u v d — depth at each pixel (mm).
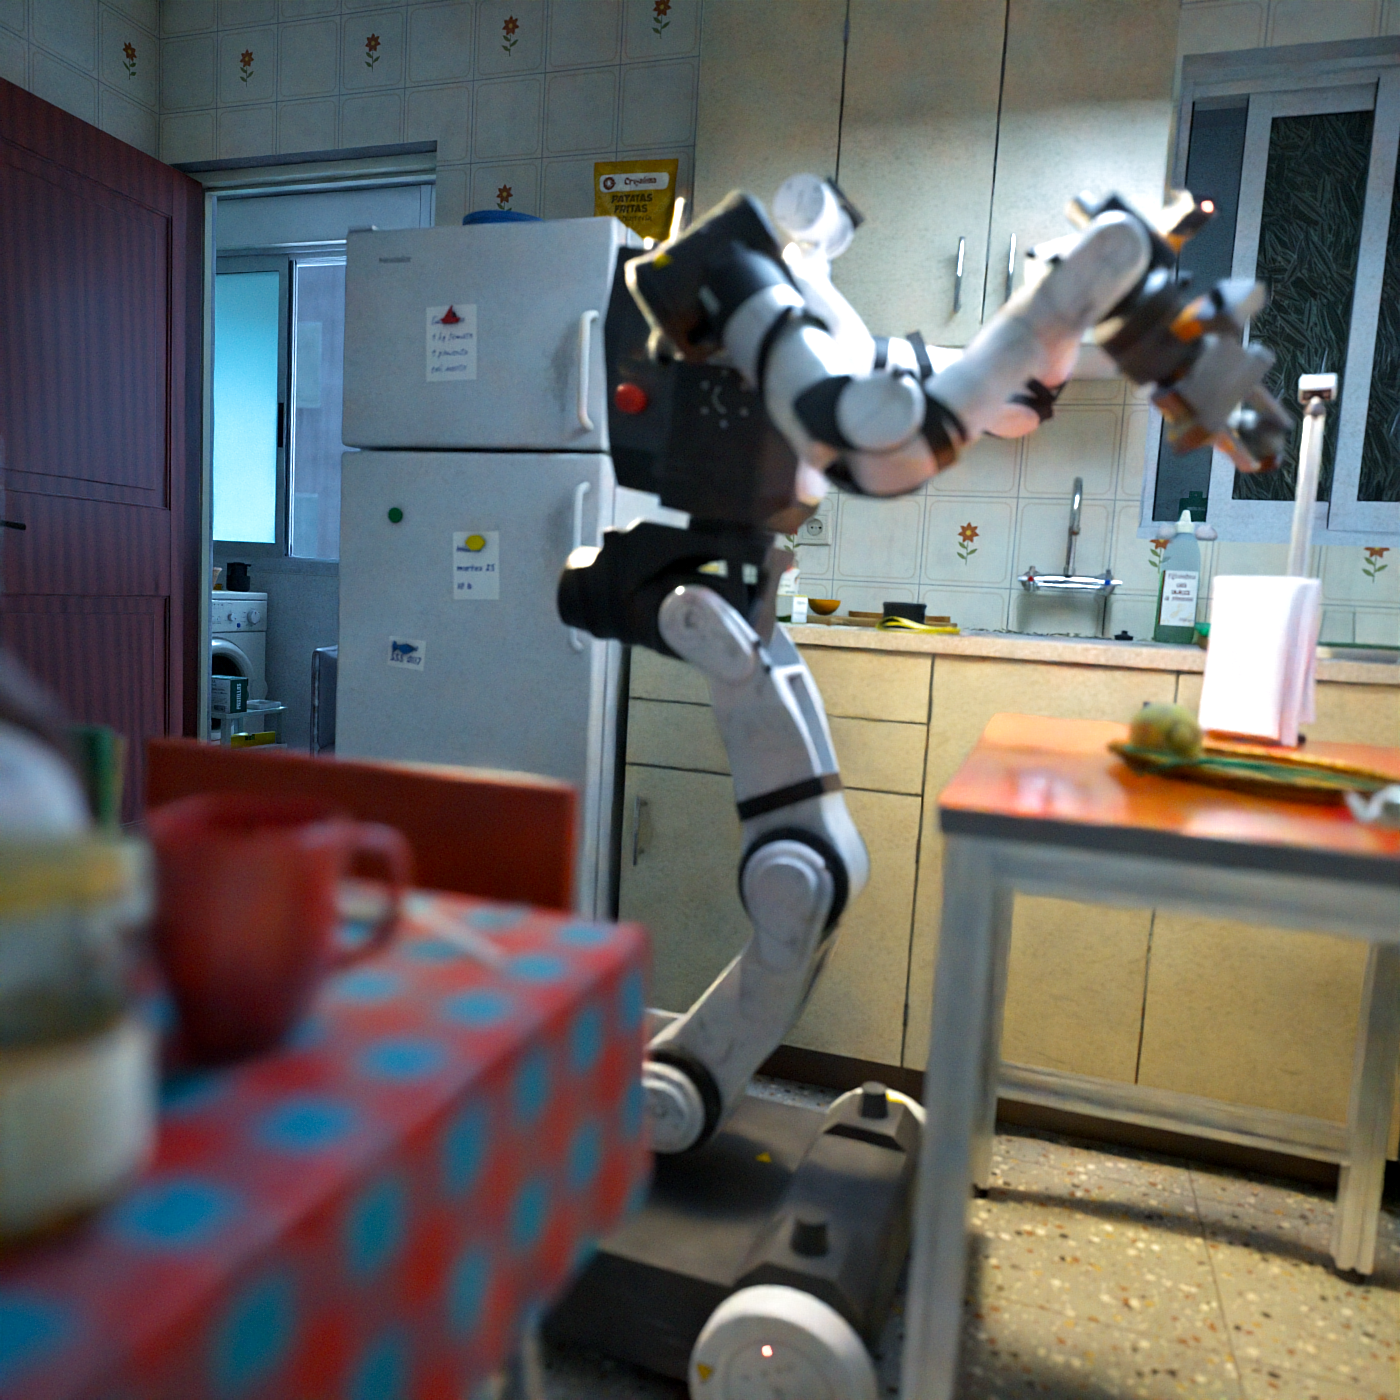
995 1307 1453
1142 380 1043
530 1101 490
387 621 2119
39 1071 294
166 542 2982
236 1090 405
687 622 1310
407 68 2717
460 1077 428
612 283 1300
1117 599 2284
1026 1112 1961
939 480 2382
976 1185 1721
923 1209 922
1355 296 2174
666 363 1272
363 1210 369
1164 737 1113
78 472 2691
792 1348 1124
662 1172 1431
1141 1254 1593
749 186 2135
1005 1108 1972
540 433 1982
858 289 2083
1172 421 1069
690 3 2474
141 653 2935
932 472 1029
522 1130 484
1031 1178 1790
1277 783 996
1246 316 921
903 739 1910
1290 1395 1318
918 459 995
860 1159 1451
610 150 2563
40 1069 294
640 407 1293
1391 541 2181
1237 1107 1607
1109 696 1795
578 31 2565
